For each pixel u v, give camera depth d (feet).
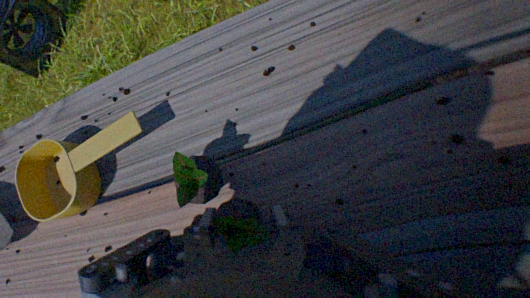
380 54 0.639
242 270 0.322
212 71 0.833
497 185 0.519
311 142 0.689
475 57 0.561
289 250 0.316
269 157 0.730
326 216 0.644
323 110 0.686
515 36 0.543
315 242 0.381
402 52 0.618
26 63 3.583
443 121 0.566
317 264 0.373
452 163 0.549
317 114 0.692
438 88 0.578
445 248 0.527
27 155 0.907
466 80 0.561
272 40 0.769
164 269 0.459
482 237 0.510
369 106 1.277
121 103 0.946
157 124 0.881
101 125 0.965
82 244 0.928
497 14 0.559
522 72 0.531
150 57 0.927
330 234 0.366
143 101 0.913
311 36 0.723
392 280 0.246
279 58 0.754
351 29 0.677
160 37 2.948
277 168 0.717
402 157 0.589
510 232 0.497
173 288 0.187
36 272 0.995
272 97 0.749
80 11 3.795
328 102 0.683
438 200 0.549
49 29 3.648
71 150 0.850
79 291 0.906
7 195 1.110
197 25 2.828
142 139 0.895
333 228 0.373
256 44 0.788
